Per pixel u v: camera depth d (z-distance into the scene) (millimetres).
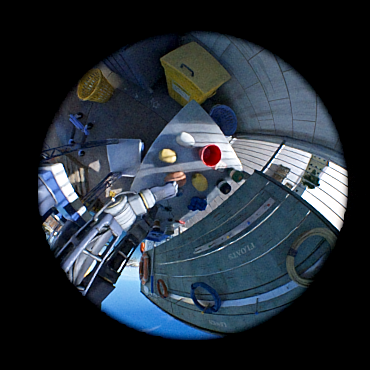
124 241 162
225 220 465
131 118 640
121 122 613
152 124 794
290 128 250
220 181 489
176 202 544
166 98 618
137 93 447
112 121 541
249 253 240
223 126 1015
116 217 107
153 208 379
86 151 537
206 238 489
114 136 679
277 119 308
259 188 382
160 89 510
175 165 389
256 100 322
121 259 114
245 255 248
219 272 273
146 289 430
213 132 330
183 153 363
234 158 446
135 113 620
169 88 437
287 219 182
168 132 288
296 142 246
